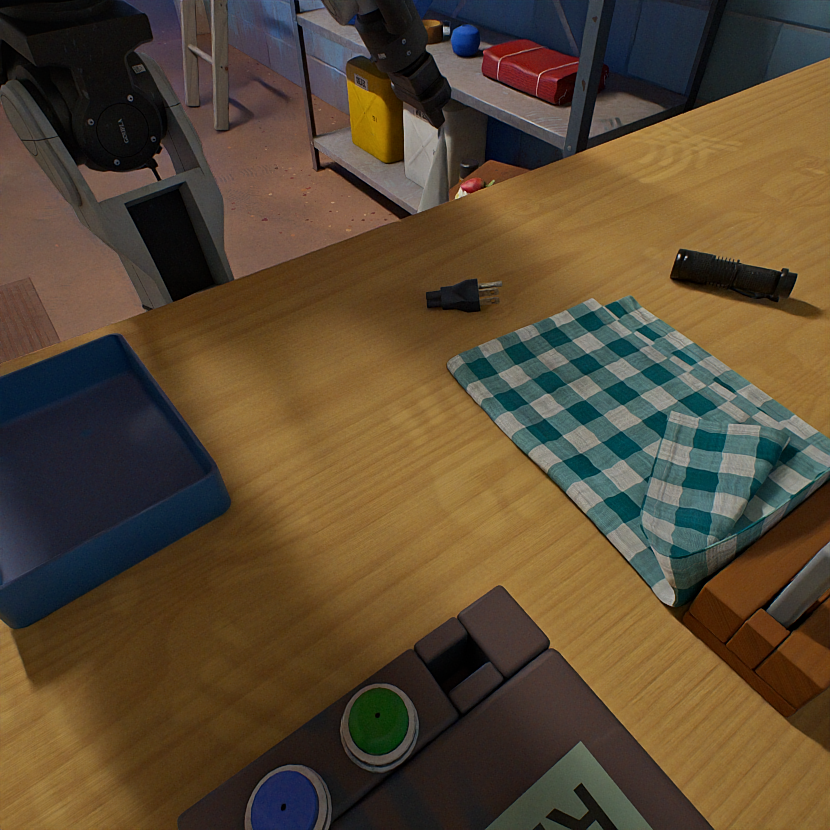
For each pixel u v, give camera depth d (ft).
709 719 0.960
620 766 0.763
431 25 6.784
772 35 4.732
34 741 0.956
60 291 6.929
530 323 1.664
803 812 0.877
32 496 1.271
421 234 2.003
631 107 5.311
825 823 0.868
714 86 5.235
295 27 7.702
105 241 2.498
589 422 1.381
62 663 1.038
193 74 10.461
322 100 10.983
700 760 0.921
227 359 1.579
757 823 0.868
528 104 5.414
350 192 8.518
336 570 1.149
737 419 1.380
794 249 1.895
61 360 1.408
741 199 2.123
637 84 5.694
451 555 1.167
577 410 1.408
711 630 1.010
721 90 5.202
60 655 1.048
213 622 1.082
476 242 1.963
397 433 1.389
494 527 1.209
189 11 9.905
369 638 1.056
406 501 1.256
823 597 0.960
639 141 2.476
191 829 0.726
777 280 1.653
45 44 2.021
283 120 10.362
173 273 2.738
